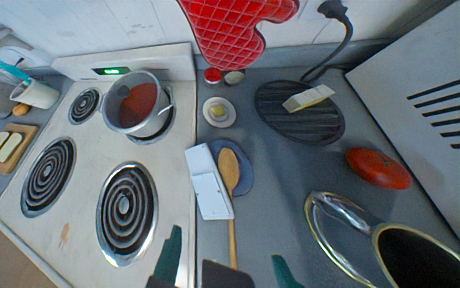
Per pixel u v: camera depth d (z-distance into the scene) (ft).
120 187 1.223
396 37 1.012
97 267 0.999
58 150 1.843
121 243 1.002
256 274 0.765
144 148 1.406
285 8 0.659
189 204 1.038
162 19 1.265
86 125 1.852
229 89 1.471
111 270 0.967
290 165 0.976
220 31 0.829
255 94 1.299
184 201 1.058
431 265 0.537
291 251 0.771
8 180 1.719
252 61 0.955
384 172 0.723
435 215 0.698
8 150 1.898
